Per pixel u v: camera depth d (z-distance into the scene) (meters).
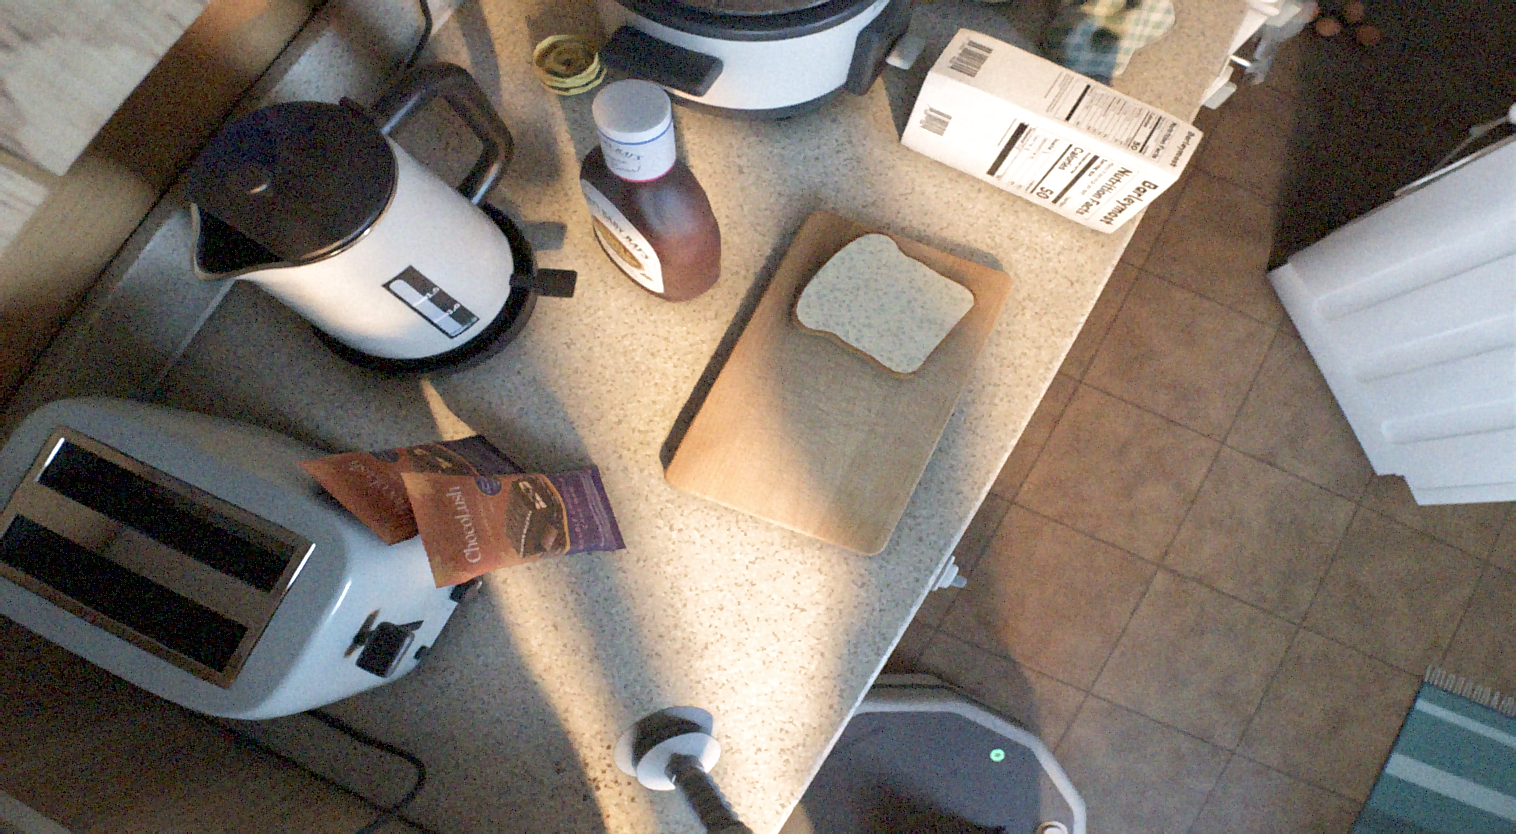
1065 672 1.490
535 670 0.611
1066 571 1.523
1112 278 1.623
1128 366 1.591
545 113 0.691
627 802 0.594
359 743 0.600
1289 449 1.565
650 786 0.330
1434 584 1.519
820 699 0.608
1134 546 1.531
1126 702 1.480
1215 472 1.556
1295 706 1.478
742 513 0.632
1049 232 0.674
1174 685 1.485
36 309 0.529
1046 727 1.472
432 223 0.500
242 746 0.591
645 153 0.453
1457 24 1.746
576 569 0.624
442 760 0.599
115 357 0.593
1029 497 1.546
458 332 0.599
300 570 0.437
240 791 0.530
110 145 0.511
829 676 0.611
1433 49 1.732
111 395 0.610
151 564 0.435
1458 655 1.494
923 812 1.211
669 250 0.539
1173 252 1.634
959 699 1.252
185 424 0.477
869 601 0.621
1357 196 1.662
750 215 0.675
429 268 0.517
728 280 0.665
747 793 0.596
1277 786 1.452
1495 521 1.541
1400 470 1.491
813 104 0.662
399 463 0.502
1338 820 1.440
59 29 0.141
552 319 0.659
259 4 0.550
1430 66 1.723
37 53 0.140
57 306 0.544
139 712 0.567
